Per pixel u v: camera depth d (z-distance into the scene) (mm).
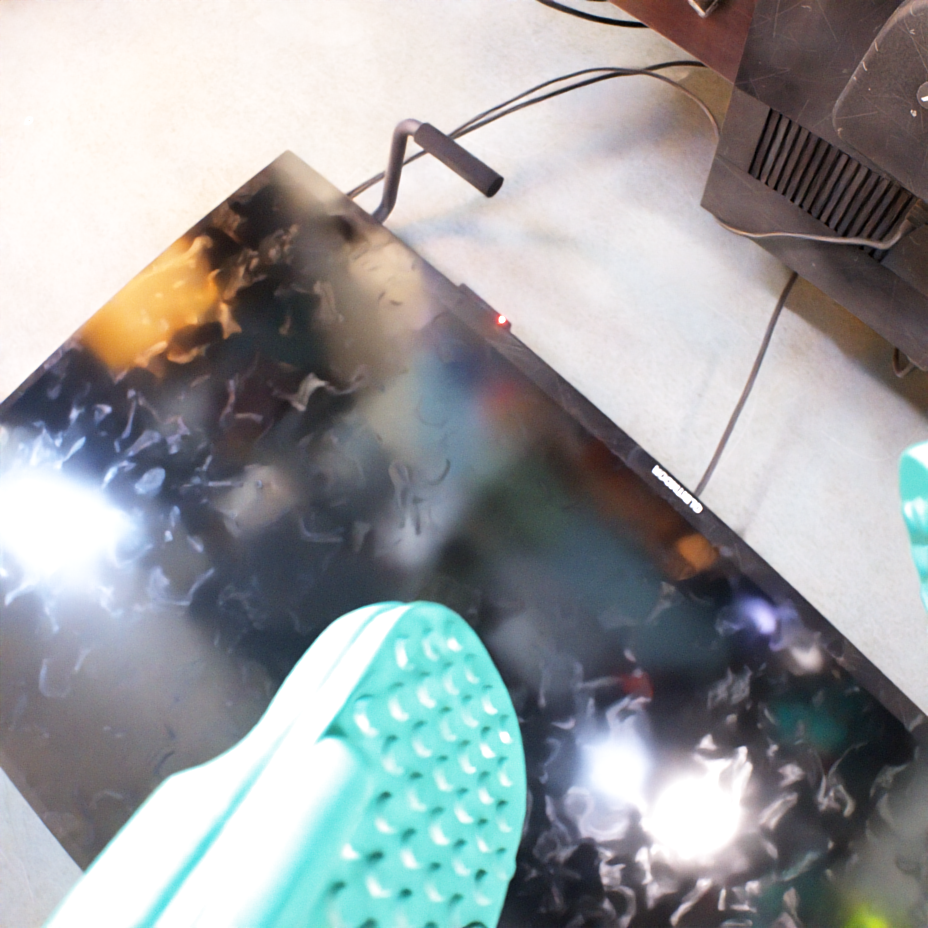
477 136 713
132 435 547
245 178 712
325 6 764
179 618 509
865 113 302
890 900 460
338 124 722
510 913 458
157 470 539
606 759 489
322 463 544
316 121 725
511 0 757
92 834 463
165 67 754
